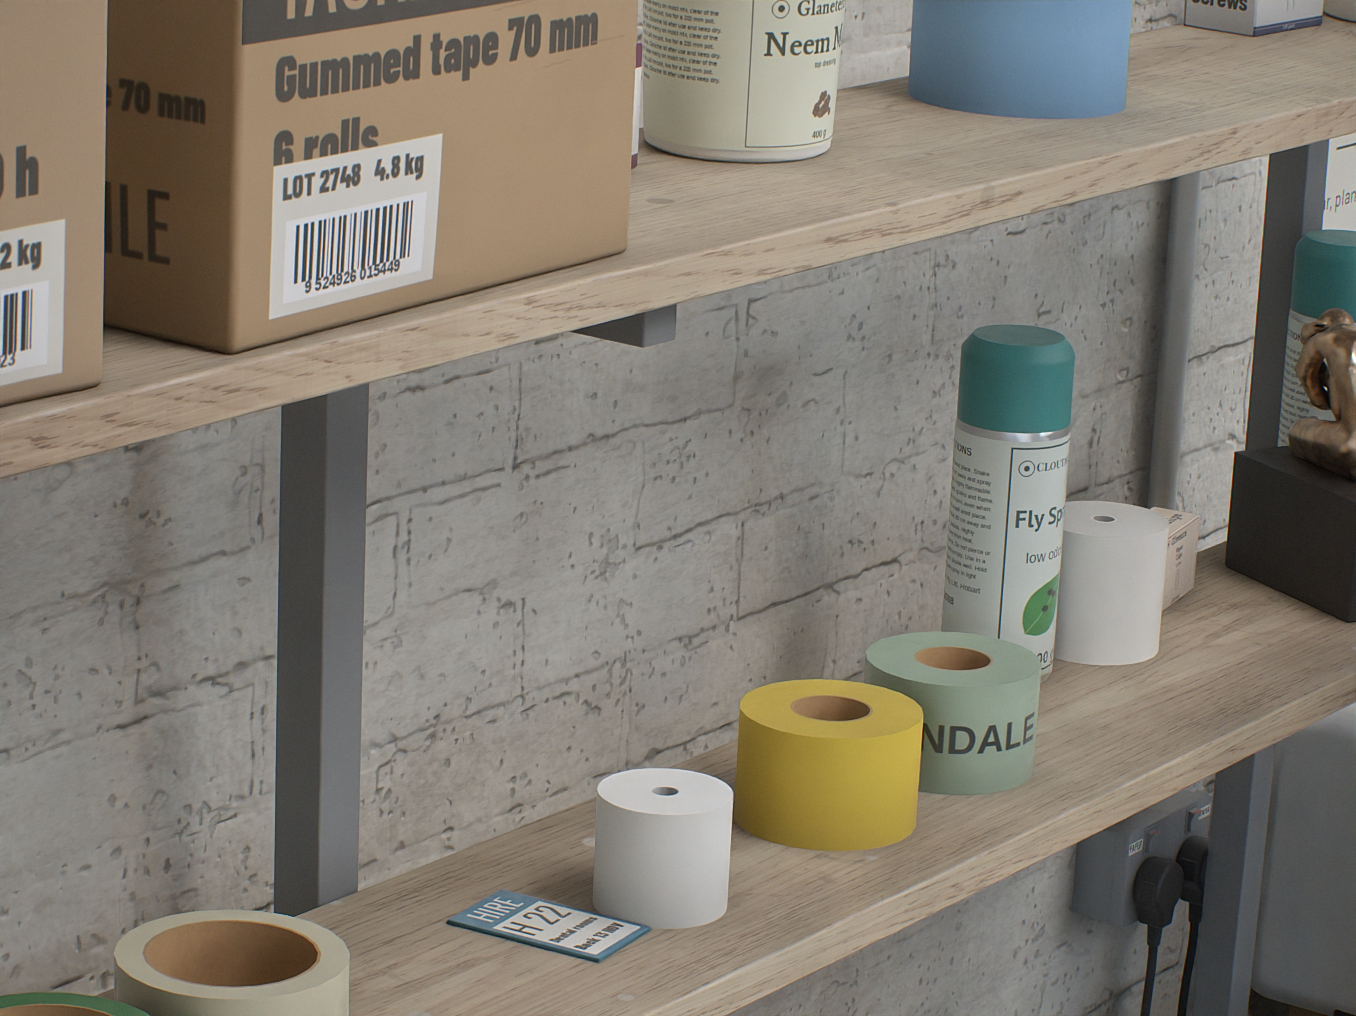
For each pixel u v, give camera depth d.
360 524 1.905
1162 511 2.497
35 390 1.442
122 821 1.970
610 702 2.284
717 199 1.844
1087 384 2.647
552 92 1.648
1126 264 2.656
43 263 1.429
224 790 2.028
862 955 2.568
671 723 2.338
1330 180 2.860
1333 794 2.827
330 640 1.905
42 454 1.434
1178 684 2.322
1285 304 2.642
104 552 1.920
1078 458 2.658
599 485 2.232
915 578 2.522
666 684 2.325
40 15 1.403
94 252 1.447
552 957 1.886
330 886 1.943
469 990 1.843
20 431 1.422
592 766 2.283
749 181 1.889
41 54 1.407
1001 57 2.078
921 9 2.110
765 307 2.326
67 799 1.934
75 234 1.438
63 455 1.443
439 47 1.578
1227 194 2.750
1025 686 2.127
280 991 1.711
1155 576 2.351
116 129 1.530
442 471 2.117
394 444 2.080
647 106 1.952
